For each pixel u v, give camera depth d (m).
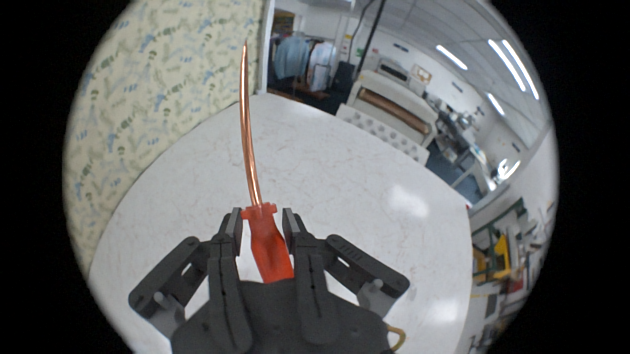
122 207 0.159
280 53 1.555
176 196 0.255
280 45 1.445
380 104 1.291
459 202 0.450
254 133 0.441
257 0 0.243
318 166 0.402
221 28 0.250
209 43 0.260
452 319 0.122
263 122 0.486
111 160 0.115
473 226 1.061
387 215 0.343
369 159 0.468
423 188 0.442
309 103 2.633
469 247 0.298
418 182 0.456
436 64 2.779
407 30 2.065
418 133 1.299
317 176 0.380
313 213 0.314
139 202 0.200
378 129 1.398
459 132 1.861
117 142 0.127
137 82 0.119
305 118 0.549
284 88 2.983
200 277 0.051
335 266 0.082
